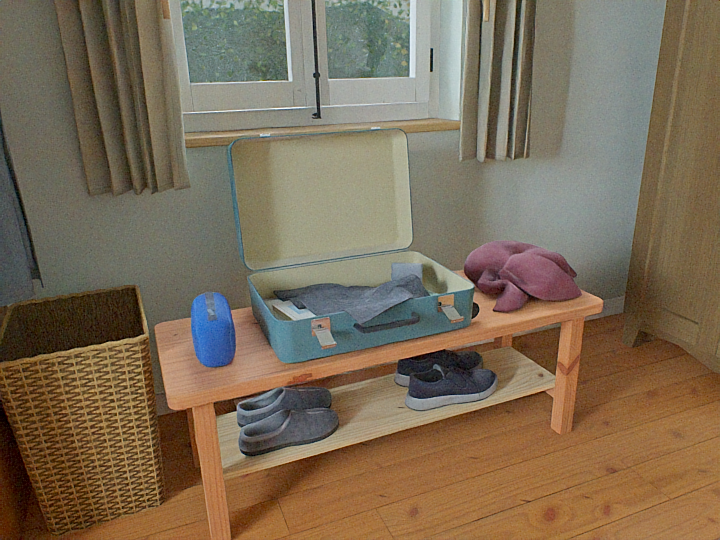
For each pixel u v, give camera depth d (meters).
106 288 1.736
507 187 2.179
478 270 1.713
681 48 1.874
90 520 1.434
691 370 2.108
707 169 1.847
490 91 1.932
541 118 2.142
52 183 1.595
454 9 1.935
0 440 1.368
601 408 1.889
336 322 1.303
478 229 2.187
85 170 1.511
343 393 1.718
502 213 2.207
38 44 1.485
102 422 1.358
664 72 1.939
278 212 1.659
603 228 2.429
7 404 1.254
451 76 2.015
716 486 1.528
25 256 1.241
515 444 1.719
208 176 1.749
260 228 1.648
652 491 1.516
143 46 1.417
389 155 1.757
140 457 1.431
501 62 1.863
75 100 1.449
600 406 1.900
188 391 1.210
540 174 2.219
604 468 1.607
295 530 1.417
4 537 1.285
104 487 1.417
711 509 1.450
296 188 1.667
